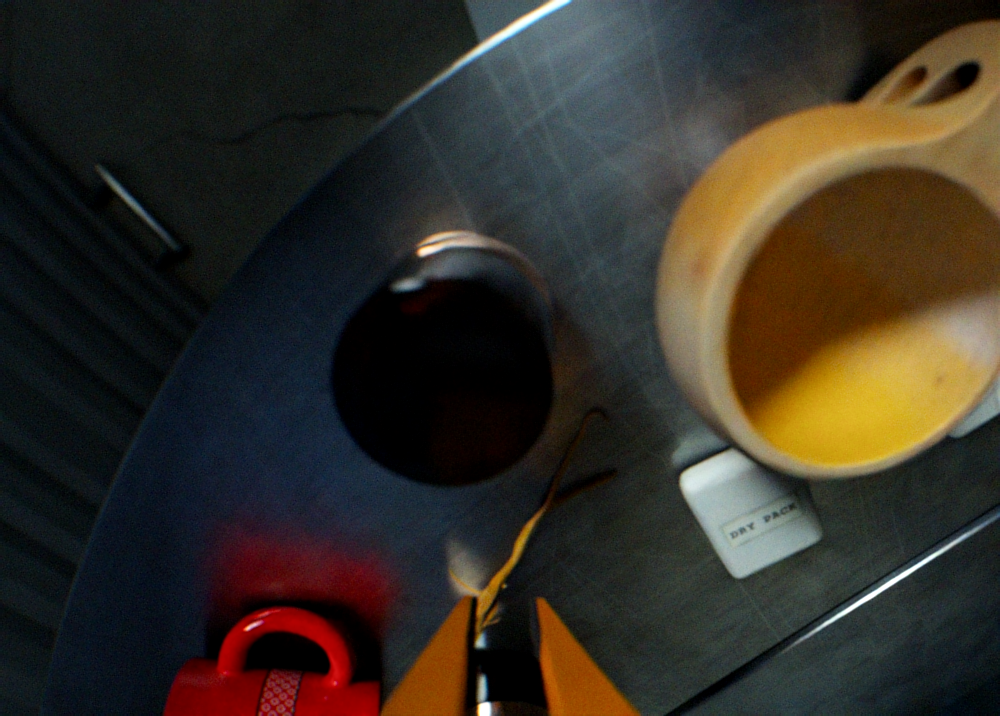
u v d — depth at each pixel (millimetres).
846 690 467
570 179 109
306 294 83
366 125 349
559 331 141
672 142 116
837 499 275
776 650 366
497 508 172
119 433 205
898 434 168
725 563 248
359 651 170
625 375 166
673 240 98
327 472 119
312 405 103
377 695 163
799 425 168
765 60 109
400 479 139
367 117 342
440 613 187
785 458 139
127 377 214
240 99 207
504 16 349
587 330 147
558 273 128
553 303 129
